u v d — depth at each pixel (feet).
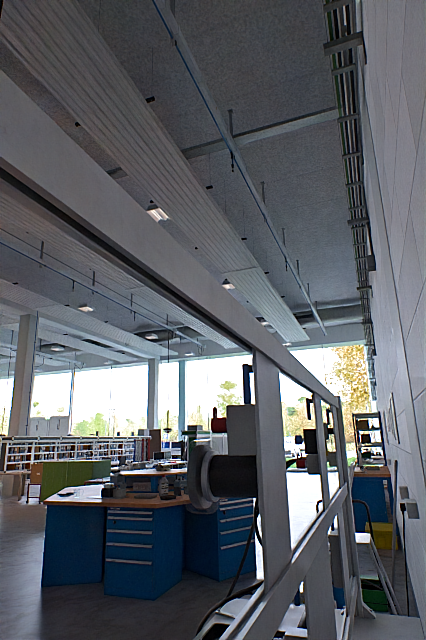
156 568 13.628
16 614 12.479
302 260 41.447
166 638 10.694
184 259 1.142
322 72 20.198
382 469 24.977
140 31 17.944
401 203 3.654
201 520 16.139
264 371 1.961
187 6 16.966
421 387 3.910
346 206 31.971
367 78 5.458
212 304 1.315
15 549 20.354
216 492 1.936
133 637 10.798
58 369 83.219
